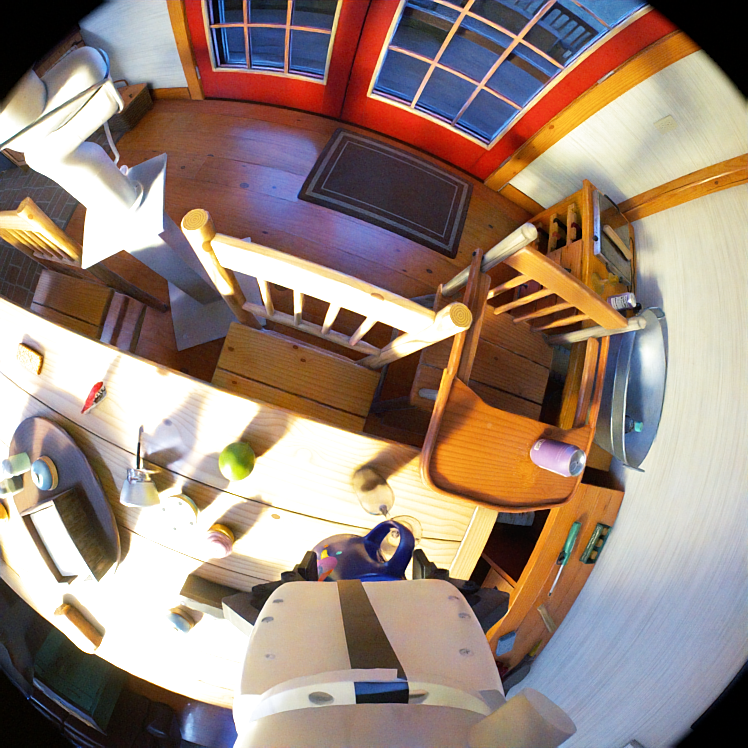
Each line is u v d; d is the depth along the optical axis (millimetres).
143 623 429
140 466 445
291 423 512
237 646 489
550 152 989
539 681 725
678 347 759
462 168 1375
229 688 478
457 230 1383
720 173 360
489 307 789
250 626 105
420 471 540
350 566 196
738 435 431
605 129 676
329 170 1224
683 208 681
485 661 65
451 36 556
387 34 604
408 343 558
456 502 591
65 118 101
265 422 501
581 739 318
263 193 1167
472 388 783
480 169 1329
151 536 448
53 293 582
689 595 391
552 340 824
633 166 762
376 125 1215
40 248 416
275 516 509
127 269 1029
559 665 702
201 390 473
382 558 224
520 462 592
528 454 596
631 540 741
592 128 715
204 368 1152
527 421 592
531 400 835
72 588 373
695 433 620
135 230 409
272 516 508
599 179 976
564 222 1261
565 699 549
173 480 462
